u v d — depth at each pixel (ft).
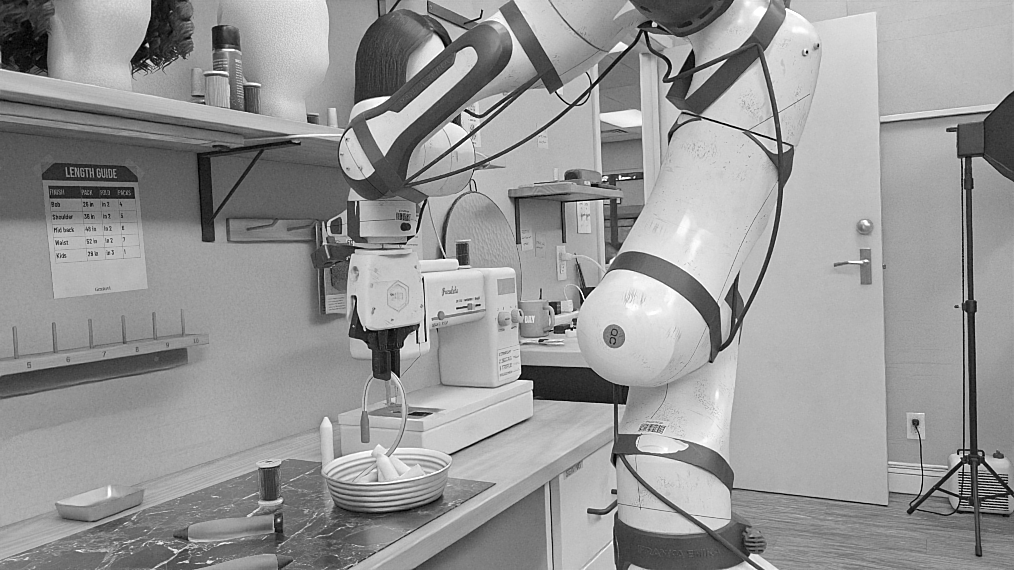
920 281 11.071
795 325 11.231
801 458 11.291
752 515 10.662
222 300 4.475
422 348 4.192
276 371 4.831
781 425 11.407
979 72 10.544
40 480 3.550
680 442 2.409
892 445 11.357
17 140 3.488
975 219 10.715
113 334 3.878
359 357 4.177
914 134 11.006
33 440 3.525
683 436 2.420
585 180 7.571
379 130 2.856
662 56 2.662
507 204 7.496
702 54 2.320
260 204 4.742
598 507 4.794
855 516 10.456
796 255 11.171
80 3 3.015
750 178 2.255
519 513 4.364
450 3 6.669
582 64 2.753
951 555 9.063
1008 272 10.568
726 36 2.252
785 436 11.387
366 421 3.610
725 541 2.386
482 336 4.853
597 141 9.422
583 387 5.802
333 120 4.854
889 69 11.052
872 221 10.651
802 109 2.254
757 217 2.311
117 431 3.887
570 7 2.599
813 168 10.992
